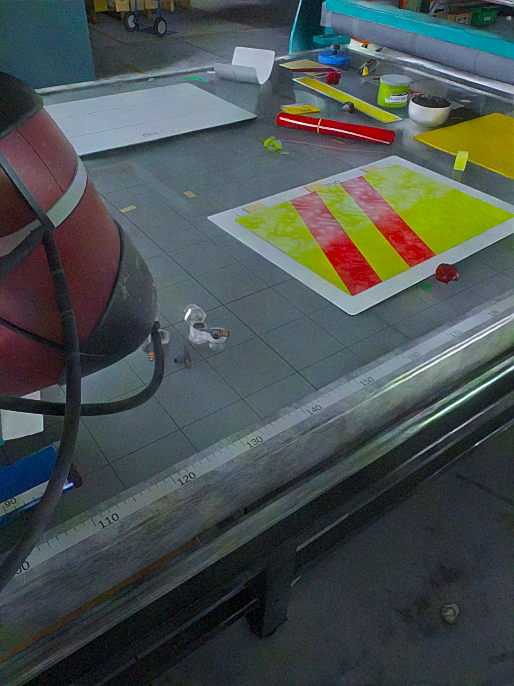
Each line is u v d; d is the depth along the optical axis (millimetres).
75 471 650
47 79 4479
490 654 1380
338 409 762
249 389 800
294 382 814
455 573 1538
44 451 672
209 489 672
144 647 697
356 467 804
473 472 1804
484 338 928
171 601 716
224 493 697
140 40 6142
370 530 1630
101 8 6598
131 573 669
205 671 1327
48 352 404
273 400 785
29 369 414
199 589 729
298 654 1364
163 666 1136
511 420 1689
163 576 664
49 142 321
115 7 6570
